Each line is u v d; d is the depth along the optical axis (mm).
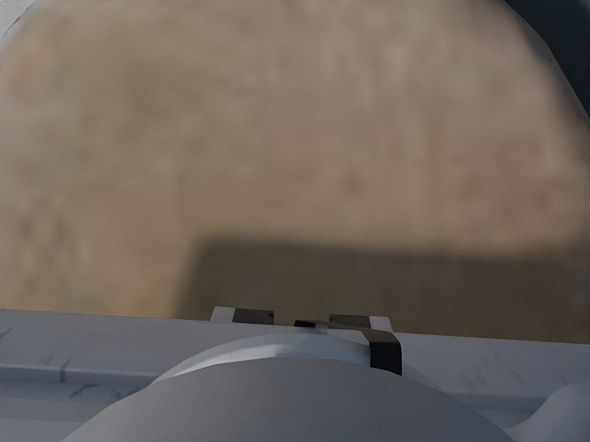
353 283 304
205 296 306
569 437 133
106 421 108
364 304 304
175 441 92
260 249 306
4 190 312
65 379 168
